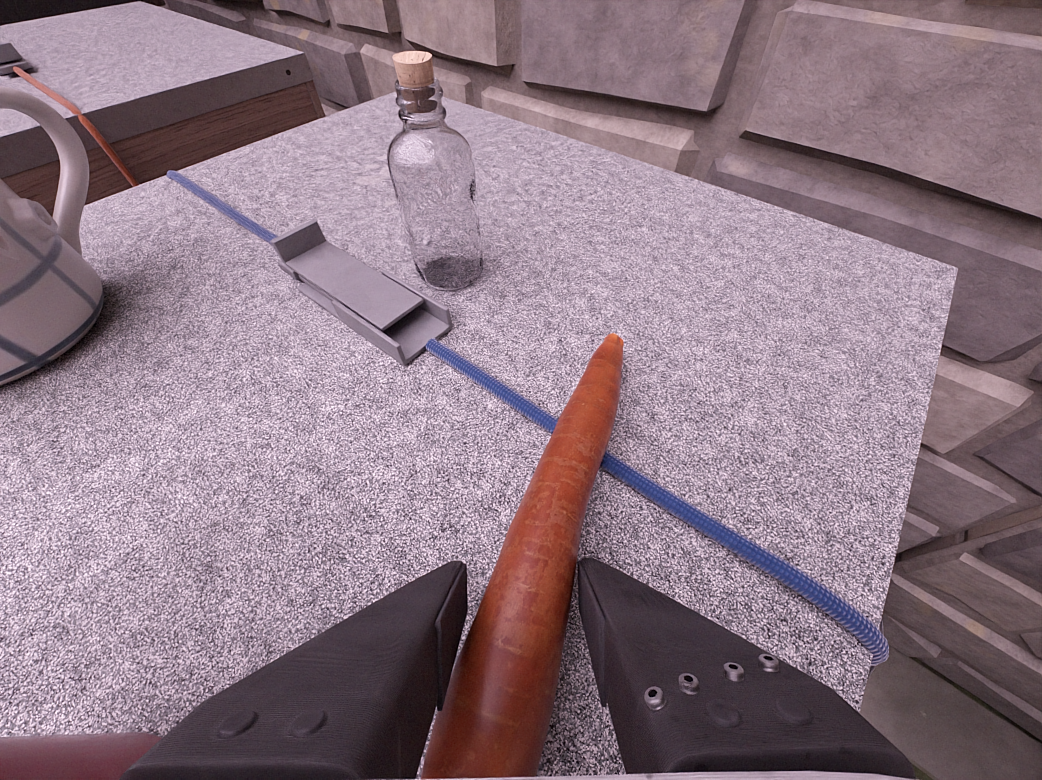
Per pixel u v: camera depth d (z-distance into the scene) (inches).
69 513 5.81
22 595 5.16
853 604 5.17
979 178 14.04
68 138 7.72
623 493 6.06
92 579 5.29
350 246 9.77
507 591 4.26
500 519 5.81
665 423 6.80
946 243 15.83
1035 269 14.66
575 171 12.12
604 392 6.10
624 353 7.74
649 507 5.93
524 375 7.40
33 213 6.71
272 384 7.25
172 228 10.21
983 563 23.49
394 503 5.94
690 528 5.75
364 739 2.10
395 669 2.68
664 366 7.55
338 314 7.94
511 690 3.64
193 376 7.34
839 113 15.28
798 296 8.77
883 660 4.87
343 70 30.94
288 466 6.29
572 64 20.35
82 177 8.06
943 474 22.28
